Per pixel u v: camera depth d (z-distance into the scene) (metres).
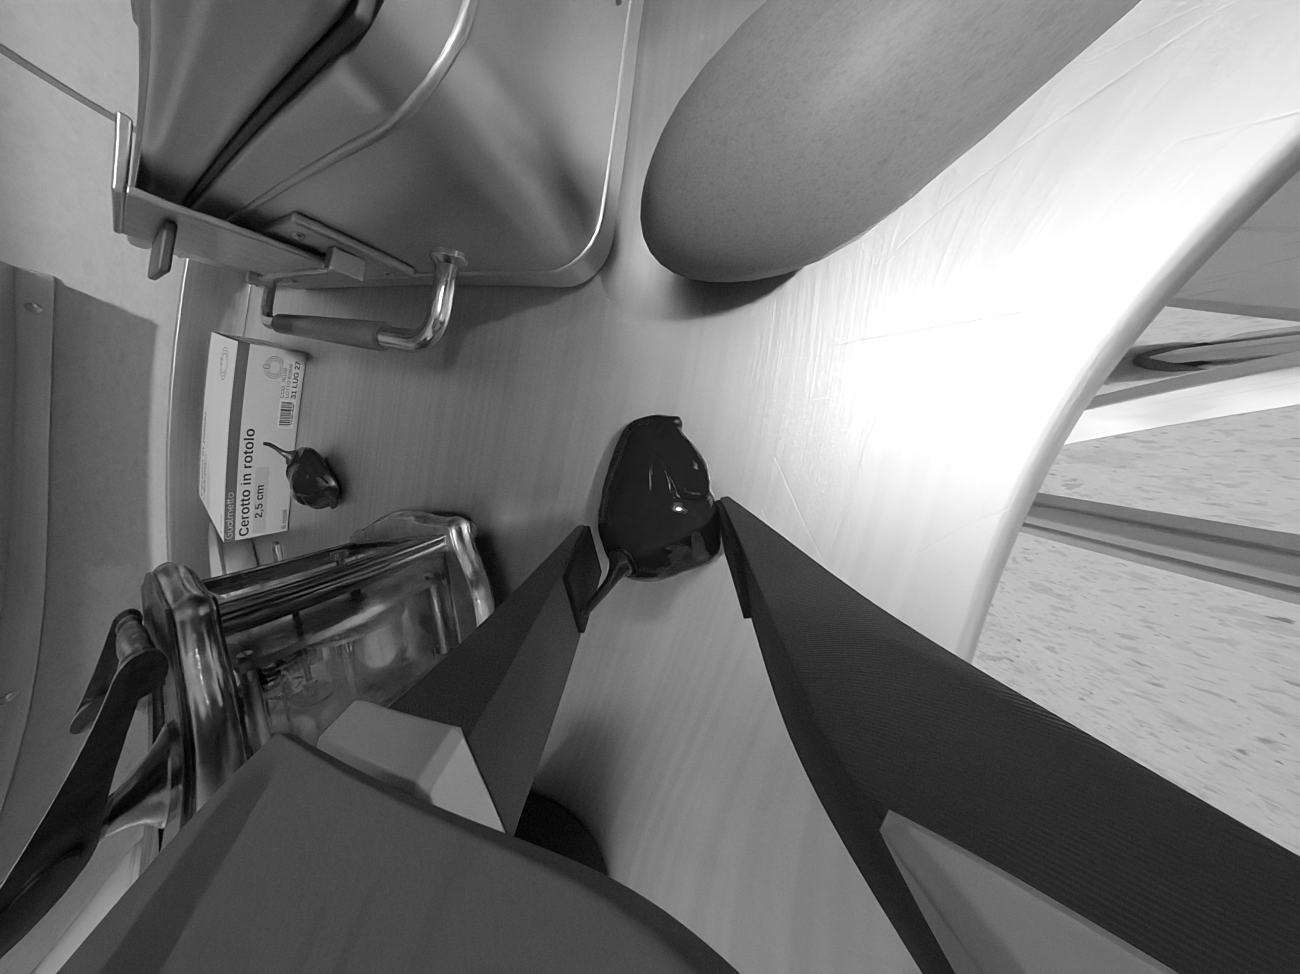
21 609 0.249
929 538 0.071
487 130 0.062
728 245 0.072
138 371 0.293
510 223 0.089
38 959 0.324
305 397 0.265
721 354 0.105
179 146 0.066
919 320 0.073
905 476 0.074
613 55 0.095
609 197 0.112
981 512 0.067
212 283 0.327
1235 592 0.465
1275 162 0.060
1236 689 0.469
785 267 0.072
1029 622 0.512
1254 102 0.061
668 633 0.110
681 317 0.113
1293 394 0.395
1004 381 0.066
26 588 0.249
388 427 0.201
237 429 0.231
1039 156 0.067
